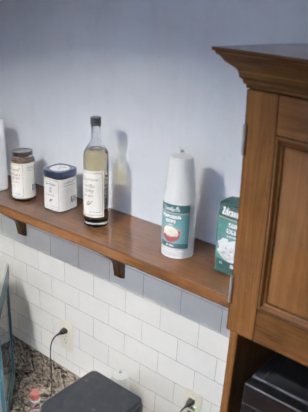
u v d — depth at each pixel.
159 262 1.443
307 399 1.051
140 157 1.638
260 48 0.871
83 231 1.634
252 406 1.114
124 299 1.872
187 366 1.748
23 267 2.254
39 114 1.909
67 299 2.104
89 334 2.071
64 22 1.680
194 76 1.405
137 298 1.824
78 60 1.692
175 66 1.438
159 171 1.601
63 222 1.699
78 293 2.045
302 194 0.876
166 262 1.442
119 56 1.568
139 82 1.547
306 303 0.933
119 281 1.863
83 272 1.987
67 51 1.713
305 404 1.046
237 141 1.375
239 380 1.169
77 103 1.757
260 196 0.931
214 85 1.369
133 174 1.680
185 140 1.497
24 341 2.421
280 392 1.078
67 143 1.852
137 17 1.472
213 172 1.462
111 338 1.984
